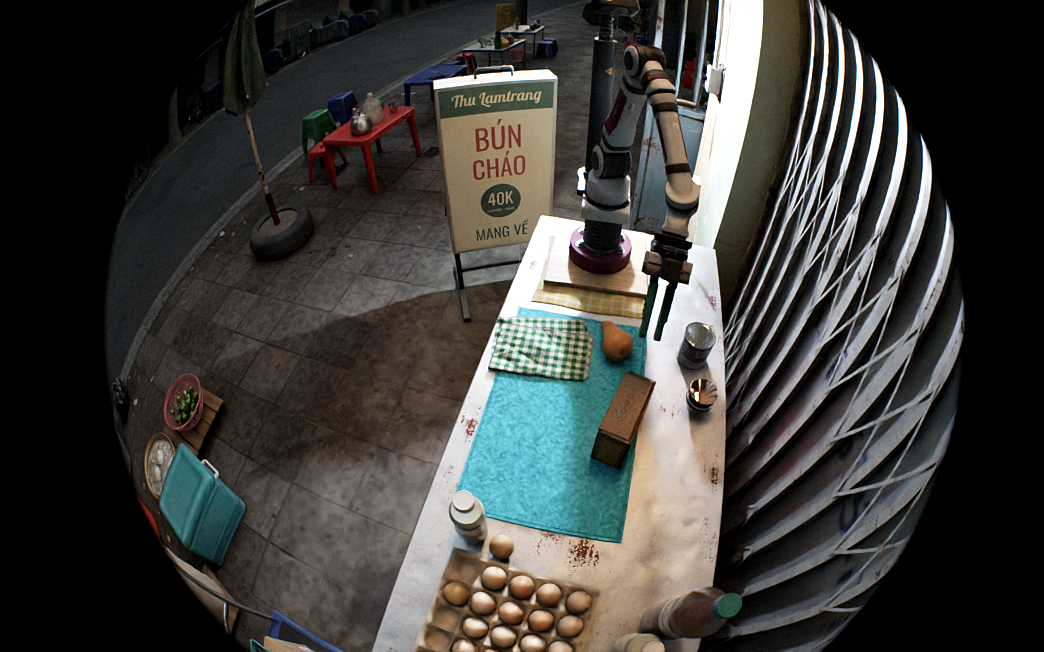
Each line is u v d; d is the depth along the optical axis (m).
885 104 0.371
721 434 0.826
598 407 0.870
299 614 1.075
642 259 1.164
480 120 1.470
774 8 0.685
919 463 0.296
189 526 0.940
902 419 0.386
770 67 0.852
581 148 3.326
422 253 2.396
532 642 0.518
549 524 0.707
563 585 0.610
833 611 0.341
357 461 1.551
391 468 1.544
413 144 3.411
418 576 0.634
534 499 0.739
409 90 3.557
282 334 1.977
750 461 0.991
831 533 0.491
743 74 1.026
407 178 2.990
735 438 1.095
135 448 1.332
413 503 1.455
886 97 0.355
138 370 1.724
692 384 0.838
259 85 1.680
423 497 1.474
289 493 1.423
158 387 1.672
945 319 0.289
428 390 1.790
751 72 0.935
